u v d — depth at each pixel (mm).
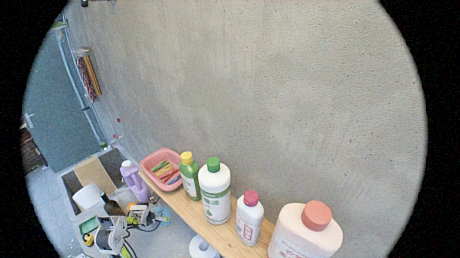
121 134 1405
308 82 283
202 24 371
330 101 272
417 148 207
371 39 198
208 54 400
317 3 221
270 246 385
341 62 237
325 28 230
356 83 235
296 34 260
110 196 1159
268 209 515
